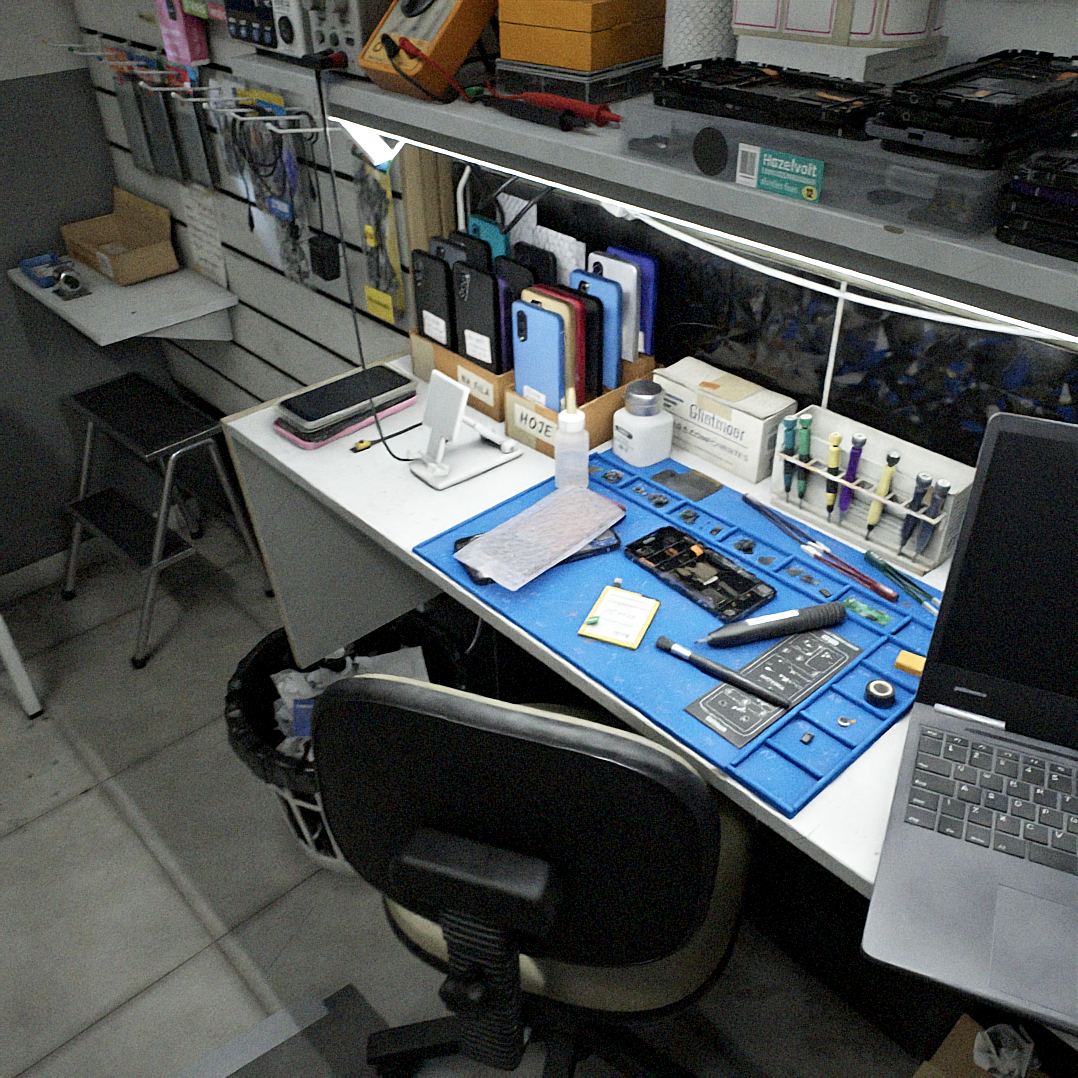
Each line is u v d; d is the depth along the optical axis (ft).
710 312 3.773
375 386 4.145
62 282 6.214
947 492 3.039
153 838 5.855
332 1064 4.764
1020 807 2.390
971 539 2.469
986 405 3.099
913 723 2.616
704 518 3.488
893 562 3.269
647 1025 4.889
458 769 2.631
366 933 5.325
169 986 5.105
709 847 2.597
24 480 7.397
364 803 2.891
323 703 2.802
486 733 2.555
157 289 6.356
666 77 2.172
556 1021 4.395
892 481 3.221
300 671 5.833
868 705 2.715
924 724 2.613
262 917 5.417
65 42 6.383
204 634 7.325
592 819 2.577
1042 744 2.549
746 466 3.666
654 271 3.787
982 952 2.089
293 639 4.899
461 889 2.639
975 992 2.019
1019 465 2.363
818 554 3.286
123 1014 4.989
